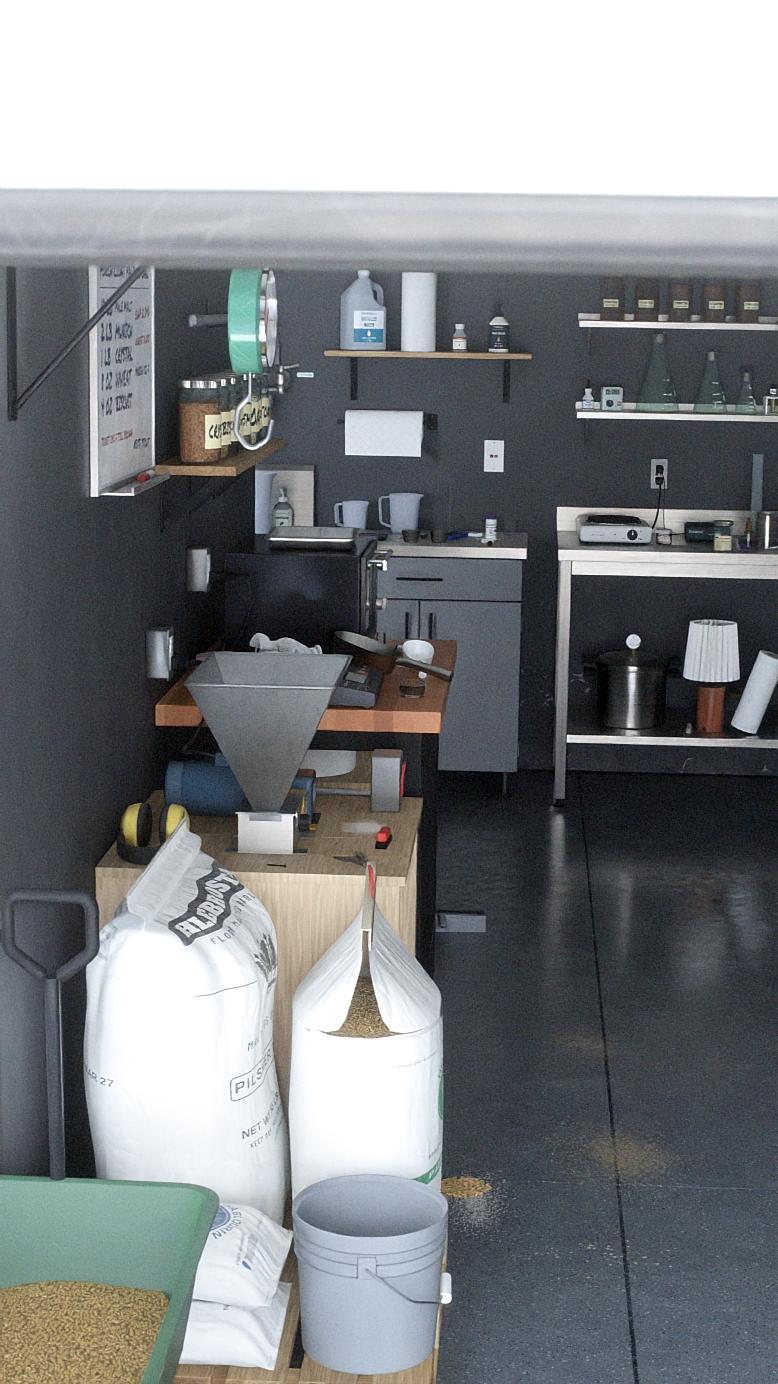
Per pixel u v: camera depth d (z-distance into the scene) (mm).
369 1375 3368
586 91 605
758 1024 5360
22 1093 3434
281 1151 3723
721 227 605
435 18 605
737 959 5891
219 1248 3311
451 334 7956
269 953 3703
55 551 3580
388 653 5004
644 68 603
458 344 7799
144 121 613
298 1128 3634
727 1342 3707
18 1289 3109
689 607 8078
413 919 4581
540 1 603
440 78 607
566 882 6649
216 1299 3301
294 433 8055
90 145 615
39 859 3518
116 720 4159
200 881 3744
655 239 607
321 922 3960
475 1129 4655
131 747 4327
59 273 3551
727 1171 4446
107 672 4057
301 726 3964
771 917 6300
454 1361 3629
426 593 7613
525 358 7738
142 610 4412
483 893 6512
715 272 632
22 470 3330
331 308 7966
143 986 3480
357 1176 3507
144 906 3449
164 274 4566
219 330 5395
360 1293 3298
